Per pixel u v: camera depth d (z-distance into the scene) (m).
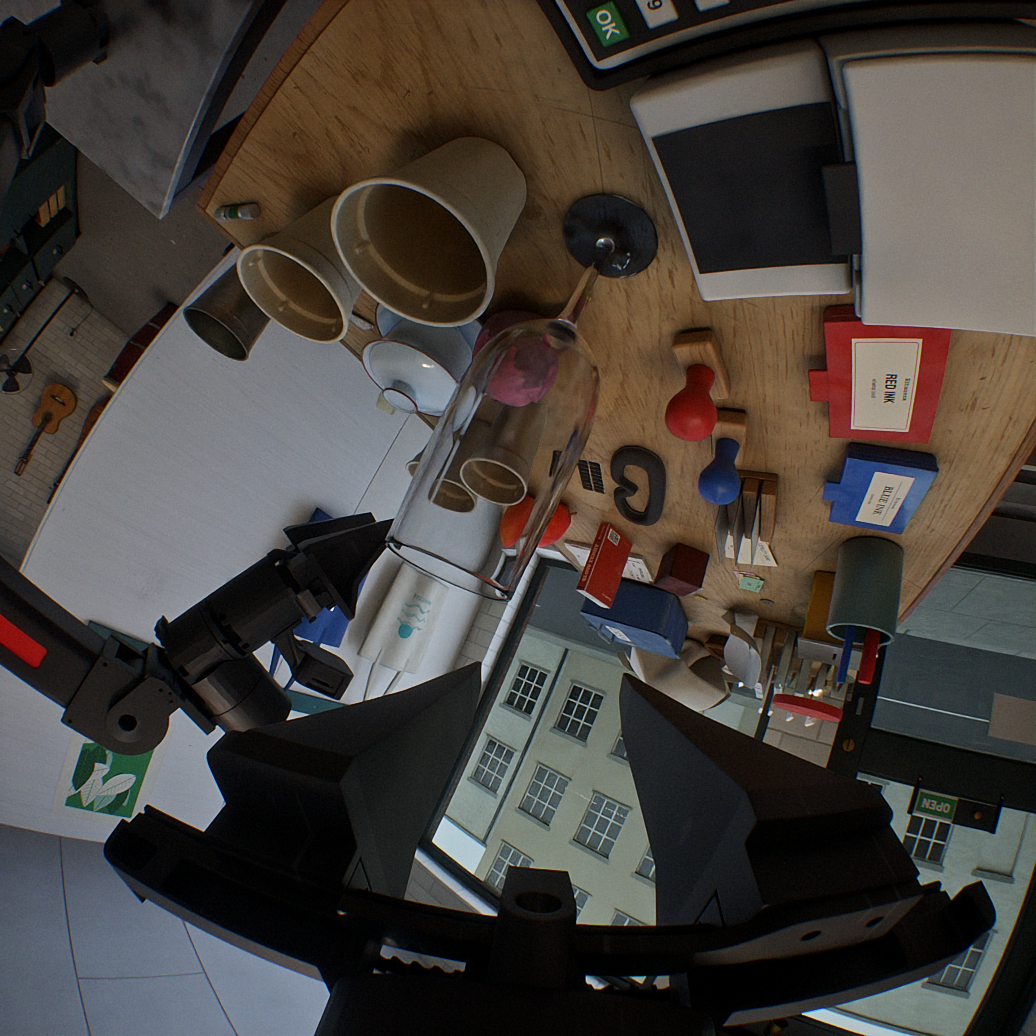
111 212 1.501
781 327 0.217
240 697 0.276
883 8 0.050
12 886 0.568
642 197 0.184
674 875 0.071
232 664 0.275
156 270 1.973
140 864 0.057
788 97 0.085
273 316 0.282
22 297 1.519
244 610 0.276
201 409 1.026
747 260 0.152
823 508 0.352
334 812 0.058
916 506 0.259
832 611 0.359
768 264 0.149
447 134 0.184
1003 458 0.187
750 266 0.154
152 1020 0.509
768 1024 0.751
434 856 1.646
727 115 0.101
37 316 2.480
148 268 1.973
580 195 0.197
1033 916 0.451
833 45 0.064
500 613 1.987
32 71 0.100
